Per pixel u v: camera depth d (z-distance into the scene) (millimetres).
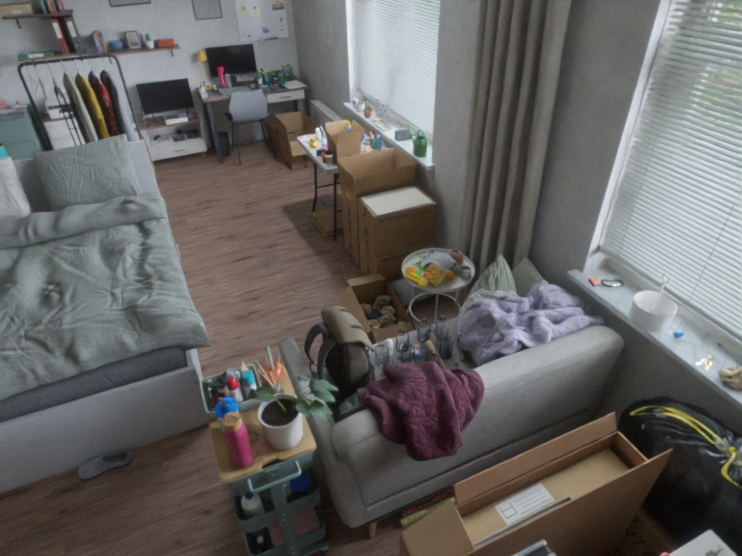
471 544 1476
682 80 1792
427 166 3519
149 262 2925
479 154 2780
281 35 5773
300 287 3770
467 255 3200
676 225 1983
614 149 2072
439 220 3683
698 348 2000
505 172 2668
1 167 3300
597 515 1720
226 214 4734
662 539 1883
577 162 2281
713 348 1998
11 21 4720
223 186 5237
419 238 3555
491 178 2781
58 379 2273
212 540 2236
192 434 2704
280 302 3626
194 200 4986
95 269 2868
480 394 1907
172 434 2694
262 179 5360
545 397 2140
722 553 1422
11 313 2586
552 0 1999
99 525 2300
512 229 2790
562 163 2370
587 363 2121
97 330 2442
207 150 6076
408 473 2013
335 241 4299
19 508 2373
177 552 2195
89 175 3481
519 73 2352
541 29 2145
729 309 1856
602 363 2179
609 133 2074
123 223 3296
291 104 6273
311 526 2095
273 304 3609
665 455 1669
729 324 1879
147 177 3861
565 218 2448
